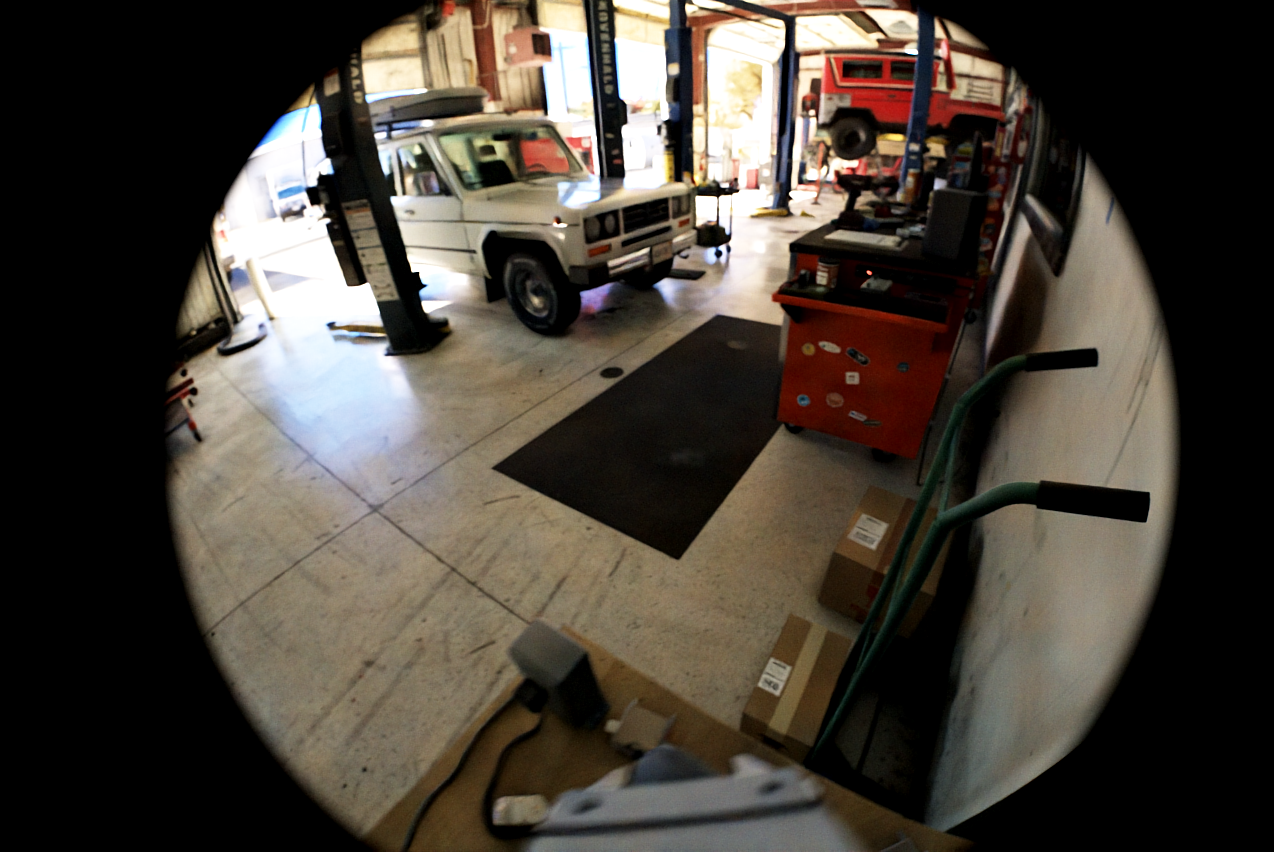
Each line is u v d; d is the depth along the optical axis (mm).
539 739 476
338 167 2738
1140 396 647
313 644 1538
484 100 4057
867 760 1205
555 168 7659
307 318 4840
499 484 2285
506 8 6543
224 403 3216
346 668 1467
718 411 2770
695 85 11445
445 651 1537
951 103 7211
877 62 7734
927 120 7348
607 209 3245
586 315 4265
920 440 2029
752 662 1484
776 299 1748
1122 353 767
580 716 475
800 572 1778
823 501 2100
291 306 5363
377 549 1938
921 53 6179
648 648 1541
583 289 3868
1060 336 1278
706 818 113
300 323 4712
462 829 396
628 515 2065
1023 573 999
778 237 6863
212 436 2804
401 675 1457
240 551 1915
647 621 1627
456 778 438
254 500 2225
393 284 3406
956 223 1544
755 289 4729
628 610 1667
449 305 4756
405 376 3371
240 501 2219
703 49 11373
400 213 4074
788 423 2542
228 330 4403
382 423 2820
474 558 1891
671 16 5189
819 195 10434
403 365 3541
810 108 8111
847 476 2238
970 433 2496
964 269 1565
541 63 6788
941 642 1490
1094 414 855
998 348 2555
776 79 15767
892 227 2180
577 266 3229
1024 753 621
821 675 1218
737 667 1472
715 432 2586
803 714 1133
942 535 545
